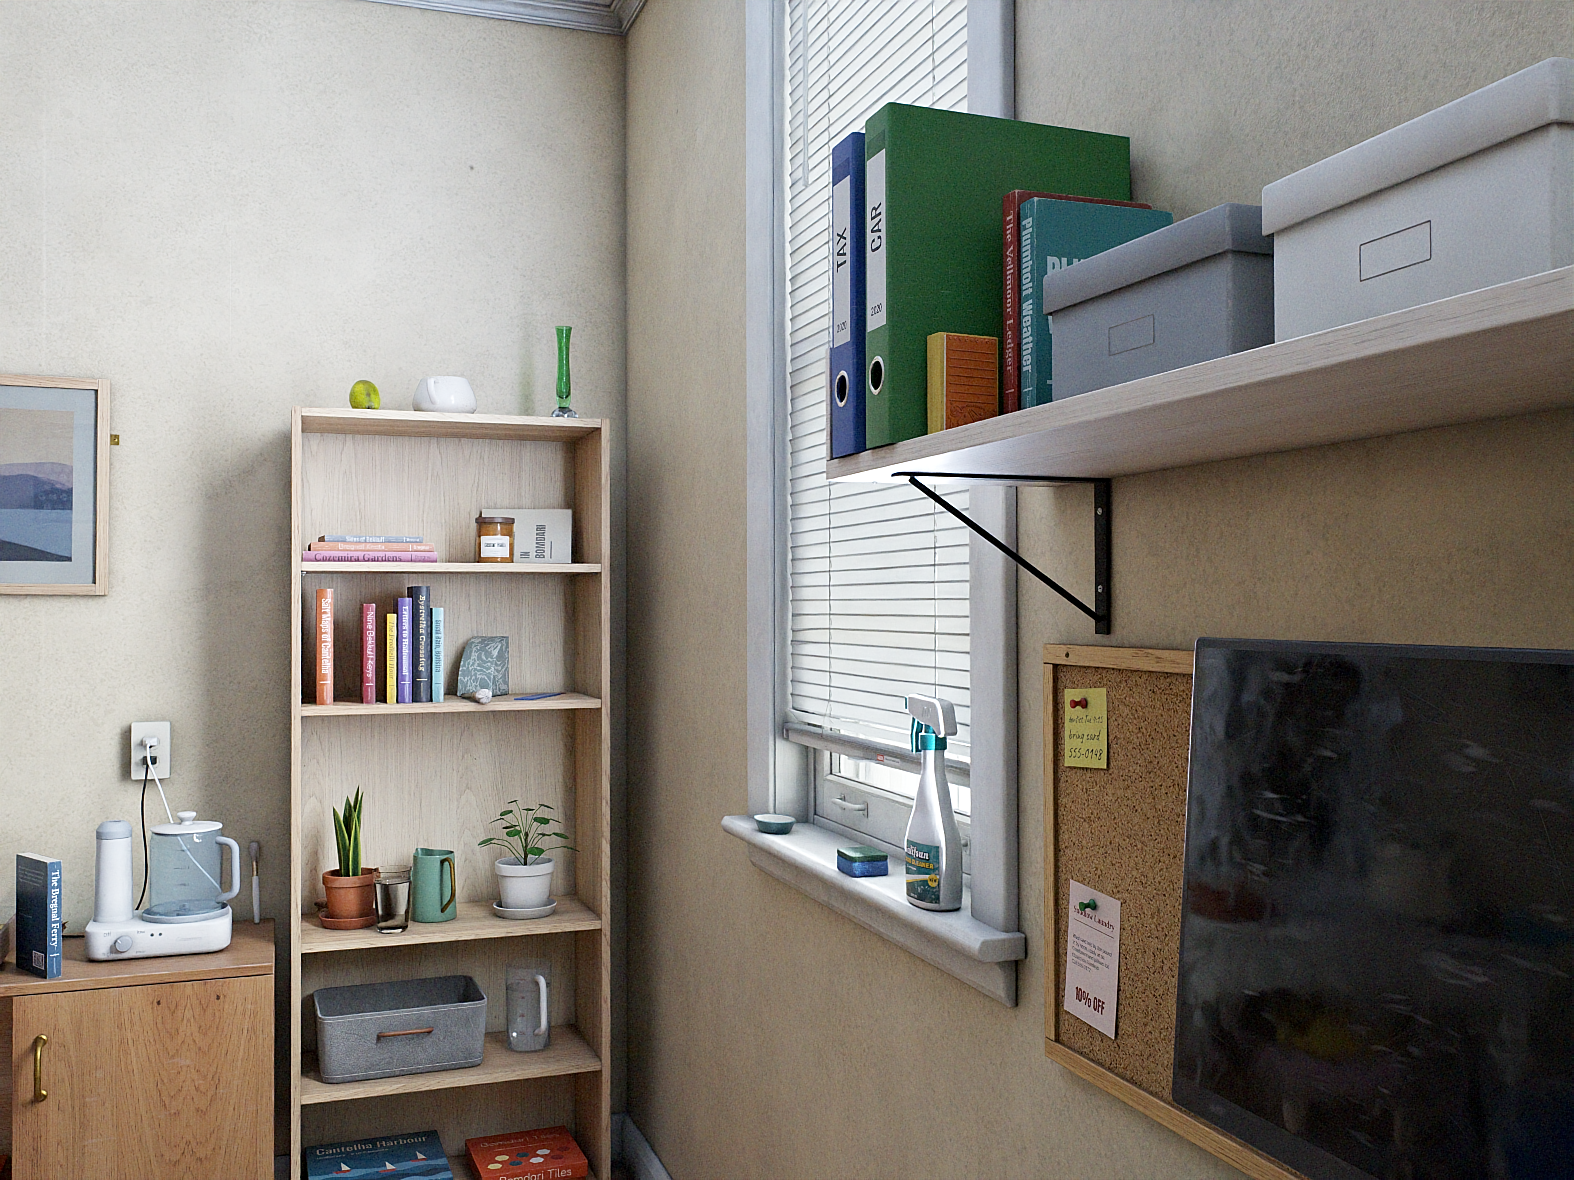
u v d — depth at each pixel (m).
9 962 2.608
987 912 1.558
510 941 3.137
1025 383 1.177
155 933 2.628
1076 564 1.421
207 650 2.967
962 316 1.248
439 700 2.860
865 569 1.990
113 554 2.909
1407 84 1.003
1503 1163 0.661
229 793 2.978
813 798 2.276
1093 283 1.006
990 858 1.551
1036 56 1.497
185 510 2.956
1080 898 1.389
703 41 2.682
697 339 2.716
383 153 3.100
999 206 1.264
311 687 3.002
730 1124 2.510
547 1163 2.920
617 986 3.253
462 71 3.159
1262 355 0.765
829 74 2.315
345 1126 3.015
